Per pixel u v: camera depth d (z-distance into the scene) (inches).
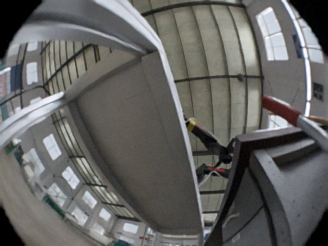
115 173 15.08
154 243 20.12
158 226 23.40
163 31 236.46
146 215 20.21
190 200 12.81
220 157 18.57
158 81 7.34
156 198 16.24
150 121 10.46
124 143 12.16
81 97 10.46
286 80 121.50
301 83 79.20
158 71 7.02
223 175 26.87
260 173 7.43
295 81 93.92
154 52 6.43
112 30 2.63
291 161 7.34
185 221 19.63
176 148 9.51
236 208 11.41
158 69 6.96
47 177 352.78
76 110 10.87
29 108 4.66
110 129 11.66
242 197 10.15
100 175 13.78
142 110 10.10
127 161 13.37
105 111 10.76
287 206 3.10
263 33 130.76
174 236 99.10
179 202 15.87
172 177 13.31
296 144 7.03
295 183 4.98
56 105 8.00
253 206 7.10
